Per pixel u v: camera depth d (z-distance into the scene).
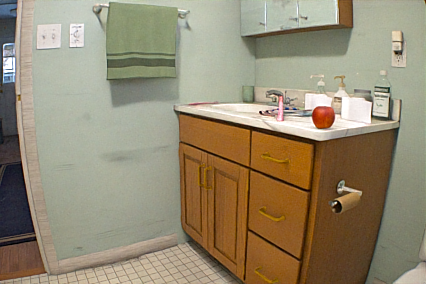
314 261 0.961
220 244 1.375
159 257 1.633
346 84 1.322
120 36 1.284
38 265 1.431
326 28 1.325
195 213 1.553
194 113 1.412
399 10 1.025
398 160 1.141
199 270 1.524
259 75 1.828
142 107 1.506
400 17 1.029
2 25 4.704
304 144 0.885
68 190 1.367
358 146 0.972
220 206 1.335
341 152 0.917
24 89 1.157
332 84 1.389
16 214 1.996
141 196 1.595
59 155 1.315
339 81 1.352
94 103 1.366
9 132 5.248
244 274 1.239
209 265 1.571
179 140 1.660
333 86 1.386
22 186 2.588
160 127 1.583
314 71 1.471
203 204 1.463
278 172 0.995
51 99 1.247
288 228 0.980
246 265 1.211
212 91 1.717
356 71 1.265
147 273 1.478
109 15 1.231
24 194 2.398
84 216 1.434
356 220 1.072
